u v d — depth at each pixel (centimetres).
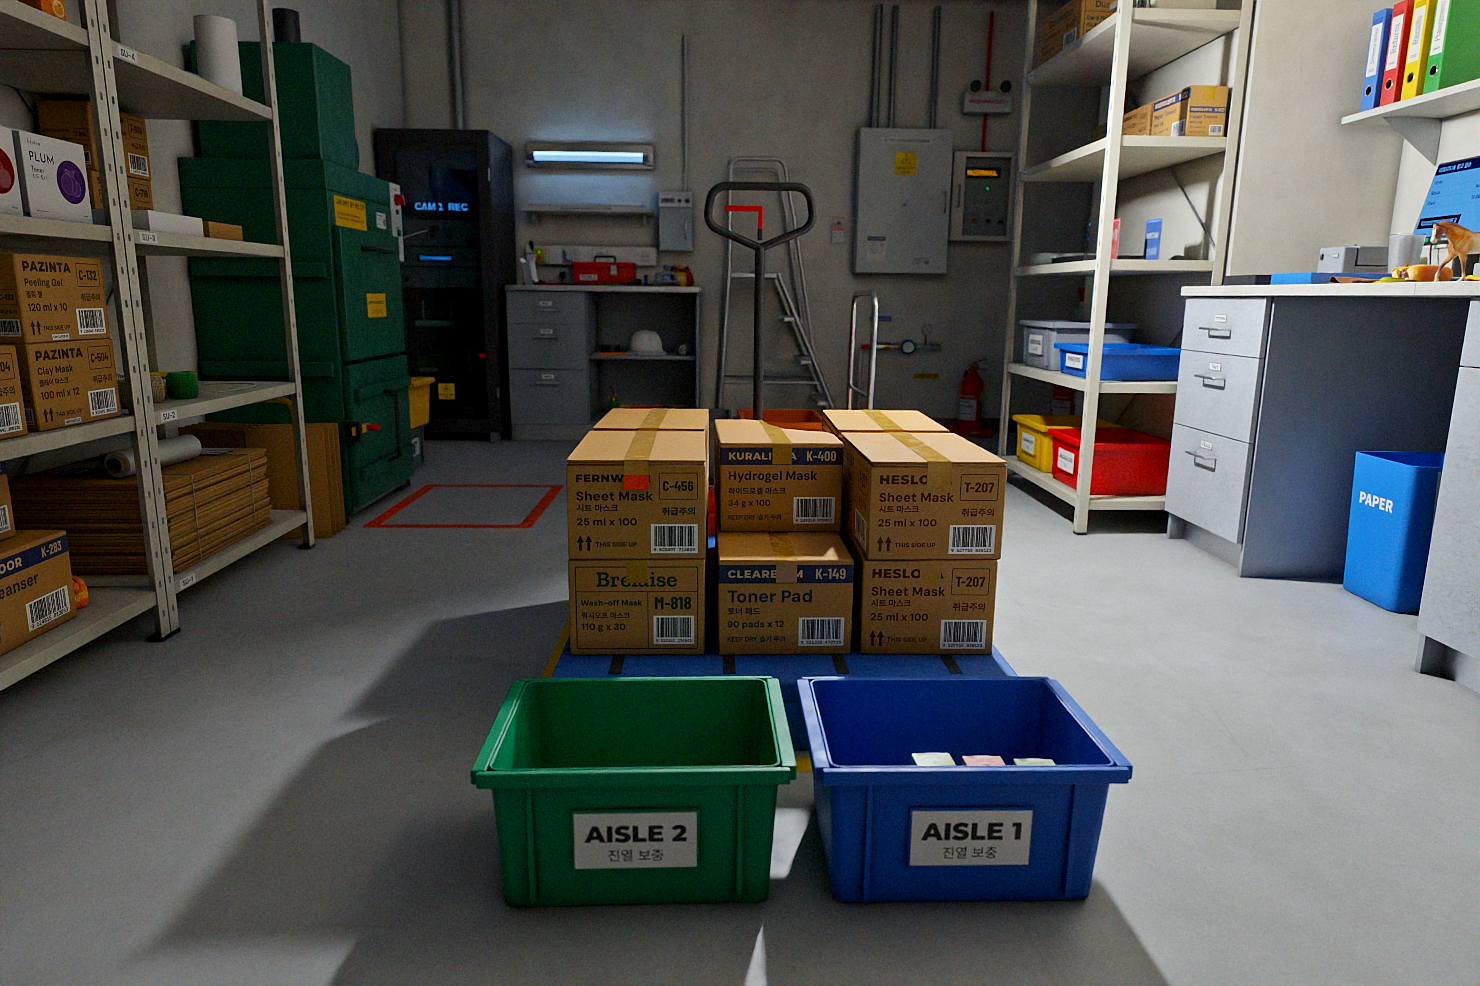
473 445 529.9
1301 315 276.7
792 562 184.2
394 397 367.2
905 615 187.3
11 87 245.4
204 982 116.6
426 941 124.4
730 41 553.4
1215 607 263.8
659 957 121.9
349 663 217.2
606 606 184.8
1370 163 317.4
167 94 250.3
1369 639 240.1
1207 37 329.0
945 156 556.4
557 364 537.2
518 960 121.1
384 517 358.1
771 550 190.9
